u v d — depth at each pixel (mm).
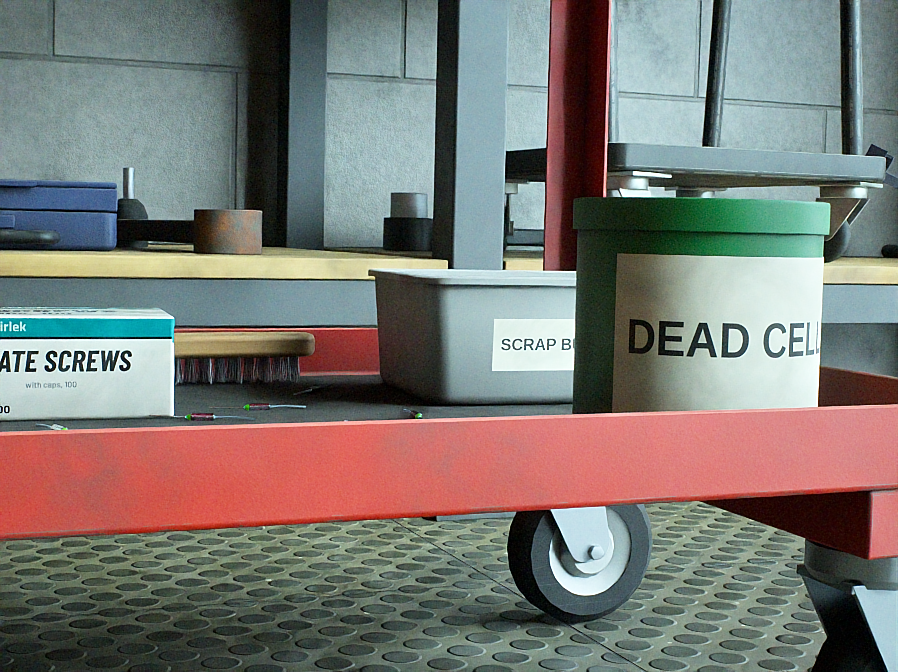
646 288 592
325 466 464
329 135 1825
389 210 1863
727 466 522
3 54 1669
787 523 601
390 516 474
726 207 579
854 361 2162
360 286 1205
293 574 1029
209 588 984
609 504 506
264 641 861
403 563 1071
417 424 475
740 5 2039
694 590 1009
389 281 808
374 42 1838
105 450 437
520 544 896
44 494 431
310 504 463
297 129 1732
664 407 591
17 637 857
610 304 606
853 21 1469
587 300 620
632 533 919
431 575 1036
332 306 1197
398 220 1676
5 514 427
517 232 1750
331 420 686
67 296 1115
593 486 502
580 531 899
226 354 822
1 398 655
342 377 884
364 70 1836
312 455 462
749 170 1375
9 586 976
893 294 1415
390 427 471
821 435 537
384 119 1851
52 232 1217
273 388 815
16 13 1670
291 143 1730
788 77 2079
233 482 453
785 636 897
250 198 1793
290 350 839
